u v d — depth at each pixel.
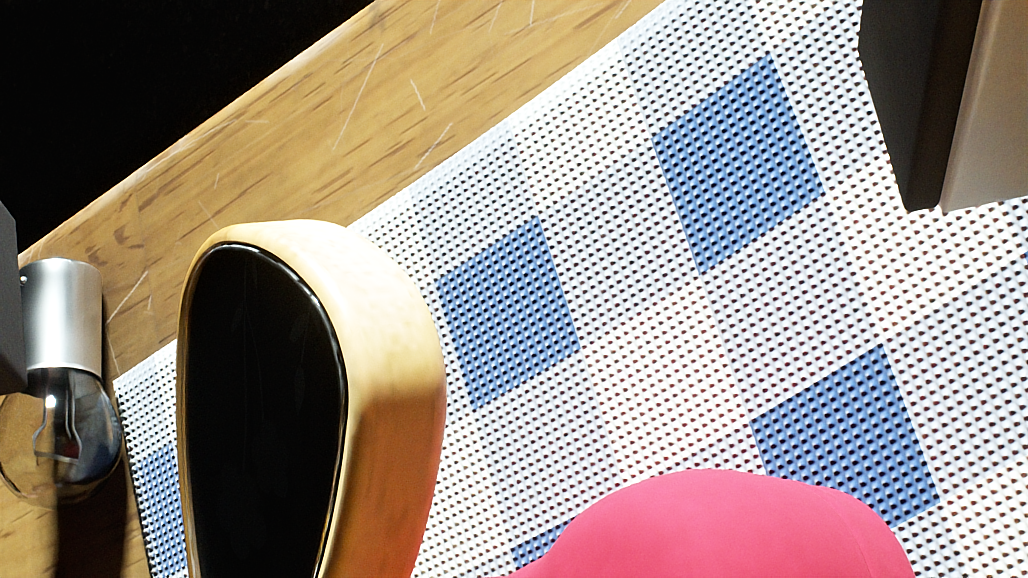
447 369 0.301
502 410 0.292
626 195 0.282
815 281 0.258
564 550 0.227
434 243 0.306
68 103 1.711
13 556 0.372
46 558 0.365
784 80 0.266
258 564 0.221
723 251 0.269
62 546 0.362
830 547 0.225
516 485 0.288
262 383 0.217
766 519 0.221
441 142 0.311
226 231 0.220
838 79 0.260
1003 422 0.237
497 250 0.297
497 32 0.306
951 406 0.242
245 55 1.554
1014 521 0.234
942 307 0.245
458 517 0.295
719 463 0.264
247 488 0.221
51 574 0.363
